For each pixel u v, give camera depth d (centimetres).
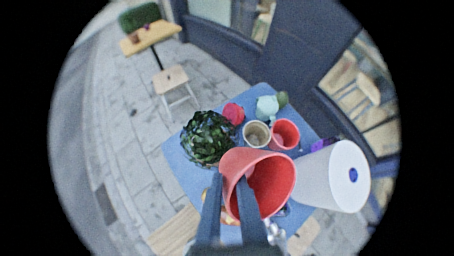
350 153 21.7
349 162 20.8
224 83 152.2
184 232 38.0
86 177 100.1
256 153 13.6
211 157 23.8
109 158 111.8
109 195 96.1
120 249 74.4
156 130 126.2
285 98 42.8
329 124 86.6
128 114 134.3
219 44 140.5
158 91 90.9
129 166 110.0
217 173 13.7
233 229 33.4
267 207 15.9
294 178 14.8
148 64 173.3
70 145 114.5
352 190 18.3
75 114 137.0
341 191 18.5
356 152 21.7
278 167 17.1
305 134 46.2
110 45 233.6
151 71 165.0
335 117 74.4
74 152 110.9
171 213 95.7
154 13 144.1
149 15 141.3
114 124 128.8
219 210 8.1
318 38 52.2
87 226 76.9
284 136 43.2
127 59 186.7
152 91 148.0
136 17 129.5
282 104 44.7
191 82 152.8
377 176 59.6
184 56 177.6
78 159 107.7
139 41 77.4
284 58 84.8
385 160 48.9
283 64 89.8
